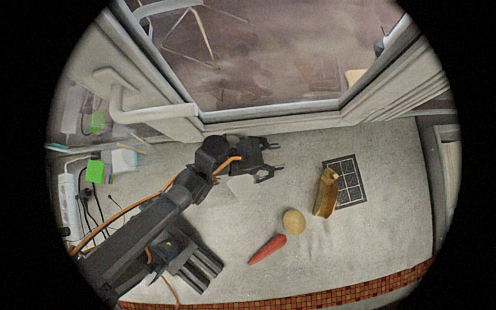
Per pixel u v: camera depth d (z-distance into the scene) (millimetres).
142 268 374
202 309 1264
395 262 597
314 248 612
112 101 224
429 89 399
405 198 634
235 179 649
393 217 624
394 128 676
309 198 638
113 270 215
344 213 629
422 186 639
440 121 665
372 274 593
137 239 260
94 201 640
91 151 678
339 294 1272
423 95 447
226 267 605
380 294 1261
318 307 1259
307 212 631
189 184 384
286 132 676
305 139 671
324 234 619
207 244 617
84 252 233
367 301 1259
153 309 1259
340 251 609
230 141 615
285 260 607
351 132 674
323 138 671
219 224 627
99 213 633
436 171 608
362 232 618
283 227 624
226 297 588
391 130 674
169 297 587
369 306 1251
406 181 643
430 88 393
